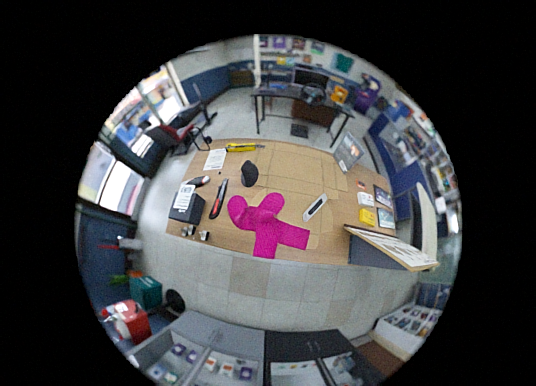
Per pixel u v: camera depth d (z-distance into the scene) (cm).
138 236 118.1
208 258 115.9
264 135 149.7
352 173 47.1
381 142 110.9
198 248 117.7
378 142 118.7
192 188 36.3
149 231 120.1
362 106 165.0
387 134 96.7
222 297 108.0
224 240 40.6
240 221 39.2
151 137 79.8
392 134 88.6
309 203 43.1
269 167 46.0
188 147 141.1
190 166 47.1
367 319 97.8
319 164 46.9
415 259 13.5
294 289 110.8
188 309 102.5
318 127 159.1
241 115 164.9
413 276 104.9
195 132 152.0
